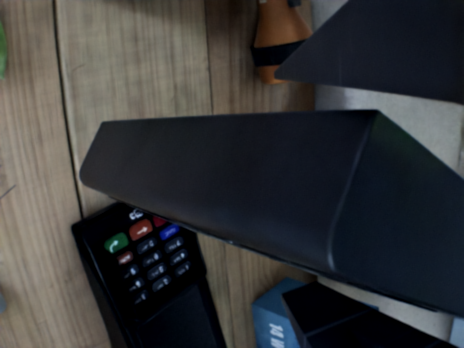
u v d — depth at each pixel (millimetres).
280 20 392
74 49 294
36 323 298
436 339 96
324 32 70
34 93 277
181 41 365
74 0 287
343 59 66
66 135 301
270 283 509
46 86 283
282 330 470
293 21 394
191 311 369
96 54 308
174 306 355
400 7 51
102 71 314
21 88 270
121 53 324
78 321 326
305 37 396
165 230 345
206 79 392
